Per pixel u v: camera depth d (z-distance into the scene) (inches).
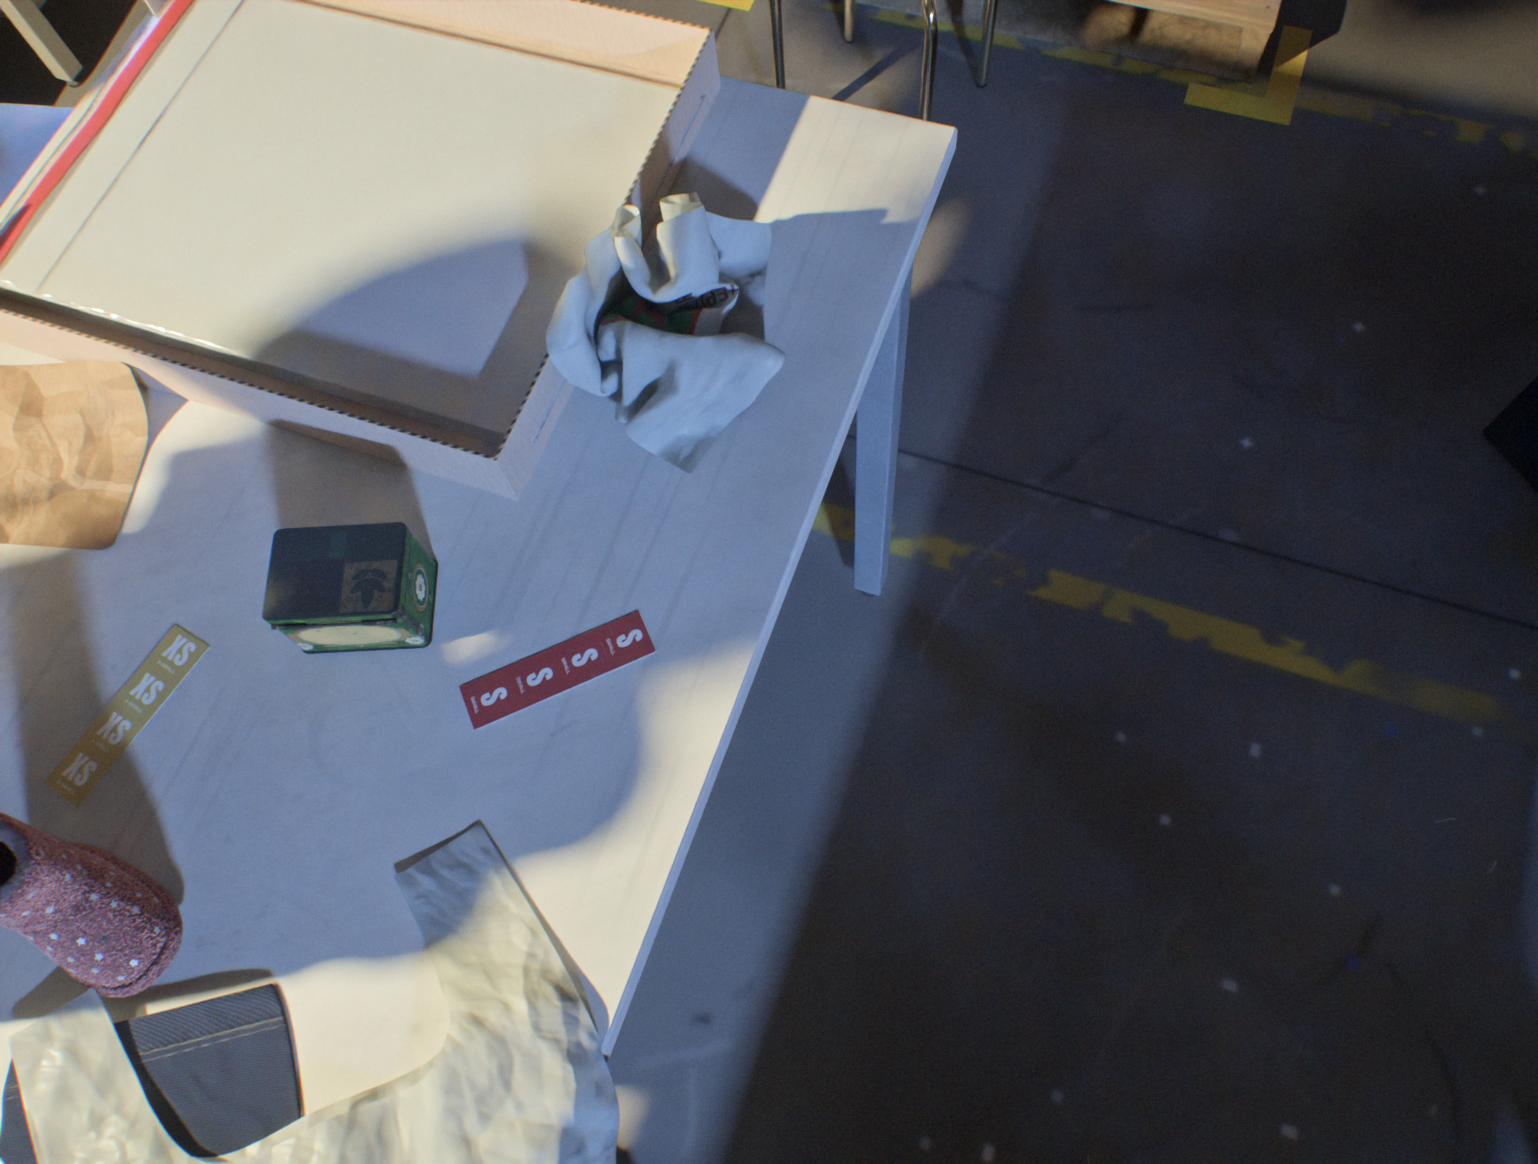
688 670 30.07
